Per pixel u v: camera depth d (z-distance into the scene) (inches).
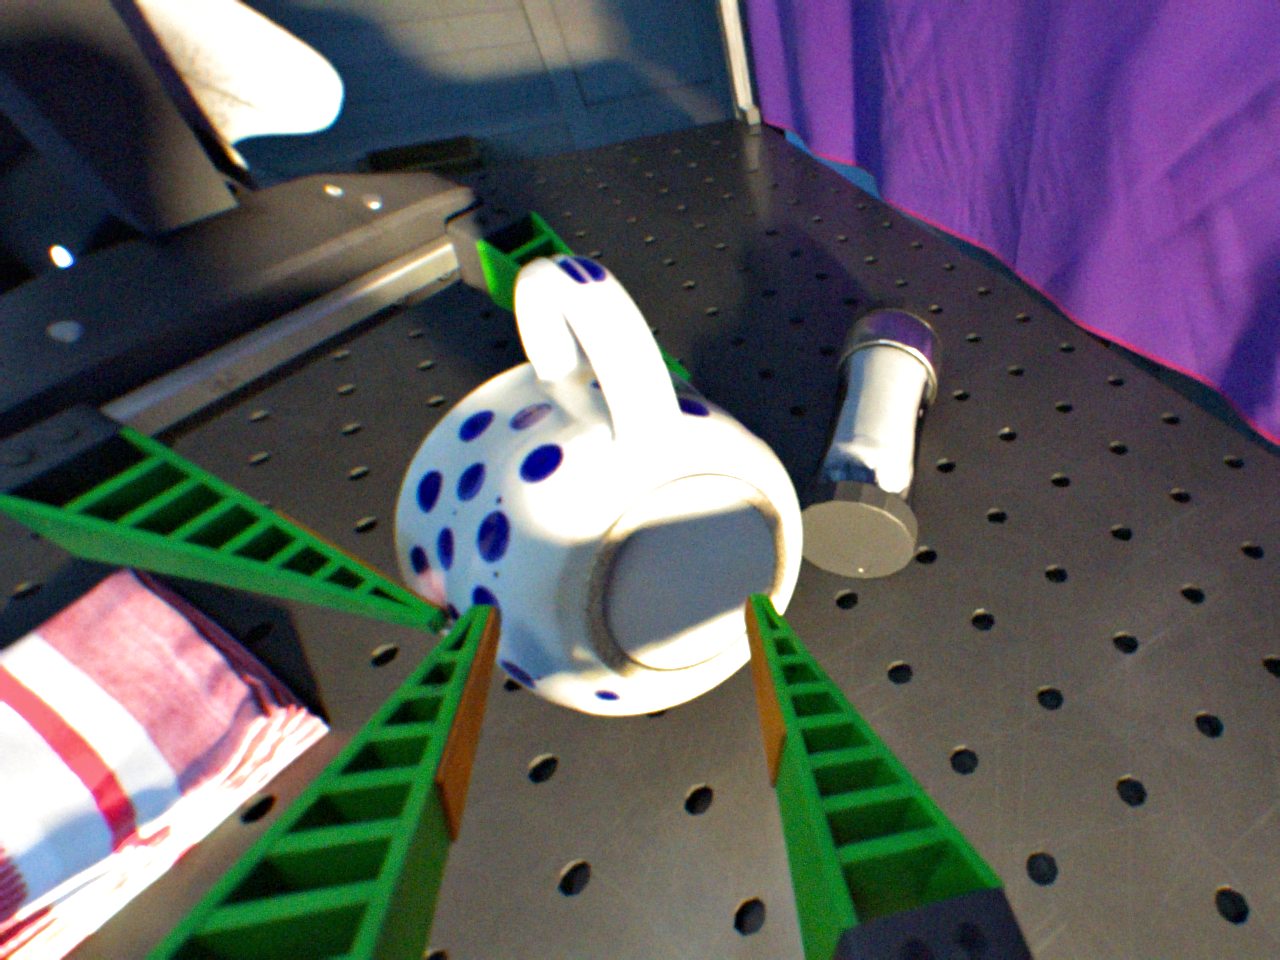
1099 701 11.37
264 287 6.88
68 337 5.86
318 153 99.21
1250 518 14.26
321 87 8.49
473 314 19.88
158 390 6.34
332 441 15.95
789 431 16.21
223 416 16.59
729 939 8.99
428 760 3.75
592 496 5.64
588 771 10.54
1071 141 17.03
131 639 11.47
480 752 10.75
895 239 23.27
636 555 6.05
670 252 22.60
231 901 2.96
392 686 11.55
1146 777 10.48
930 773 10.52
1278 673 12.15
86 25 5.45
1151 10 13.61
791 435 16.11
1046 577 13.72
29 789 9.99
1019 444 15.89
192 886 9.43
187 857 9.69
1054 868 9.76
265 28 7.64
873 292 20.77
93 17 5.46
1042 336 19.08
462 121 106.52
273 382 7.52
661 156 28.65
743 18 118.14
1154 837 9.88
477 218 8.41
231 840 9.84
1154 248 16.43
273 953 3.01
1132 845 9.80
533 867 9.60
